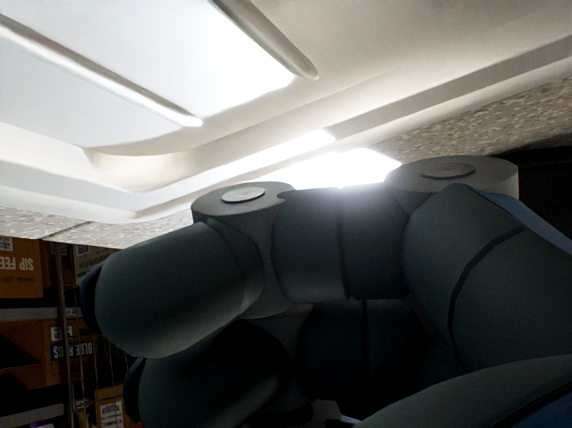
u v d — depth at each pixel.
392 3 0.158
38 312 2.792
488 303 0.079
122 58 0.156
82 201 0.240
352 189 0.121
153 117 0.193
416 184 0.116
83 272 2.880
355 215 0.116
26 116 0.177
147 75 0.167
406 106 0.212
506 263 0.081
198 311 0.109
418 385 0.132
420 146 0.268
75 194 0.230
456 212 0.099
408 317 0.134
